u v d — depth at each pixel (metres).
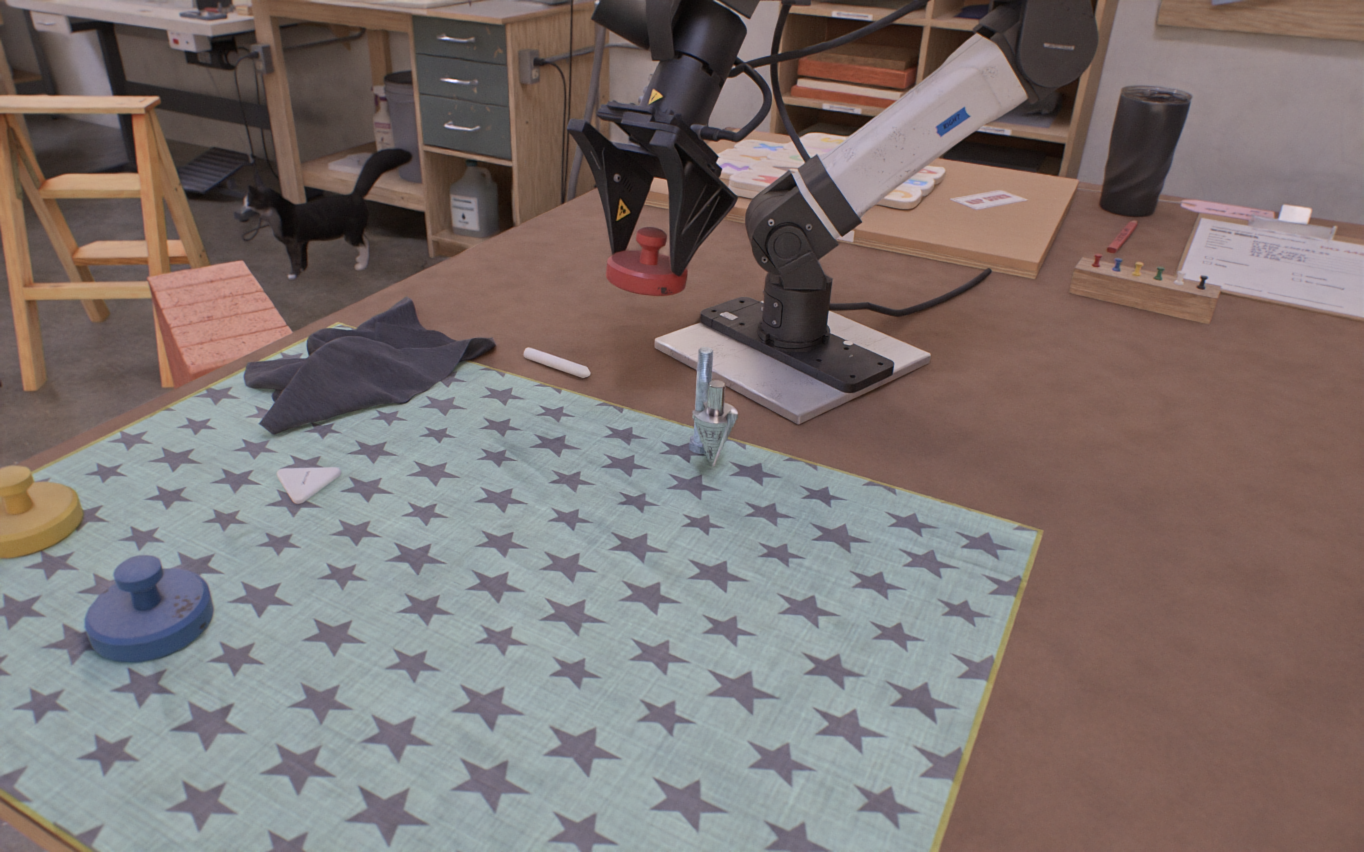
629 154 0.832
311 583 0.638
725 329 0.958
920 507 0.730
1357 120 2.635
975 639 0.606
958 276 1.145
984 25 0.816
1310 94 2.660
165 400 0.845
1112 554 0.687
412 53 3.310
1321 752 0.536
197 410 0.829
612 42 3.613
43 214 2.806
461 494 0.730
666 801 0.497
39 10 3.927
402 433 0.804
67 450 0.772
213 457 0.766
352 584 0.638
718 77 0.789
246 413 0.826
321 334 0.883
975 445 0.812
